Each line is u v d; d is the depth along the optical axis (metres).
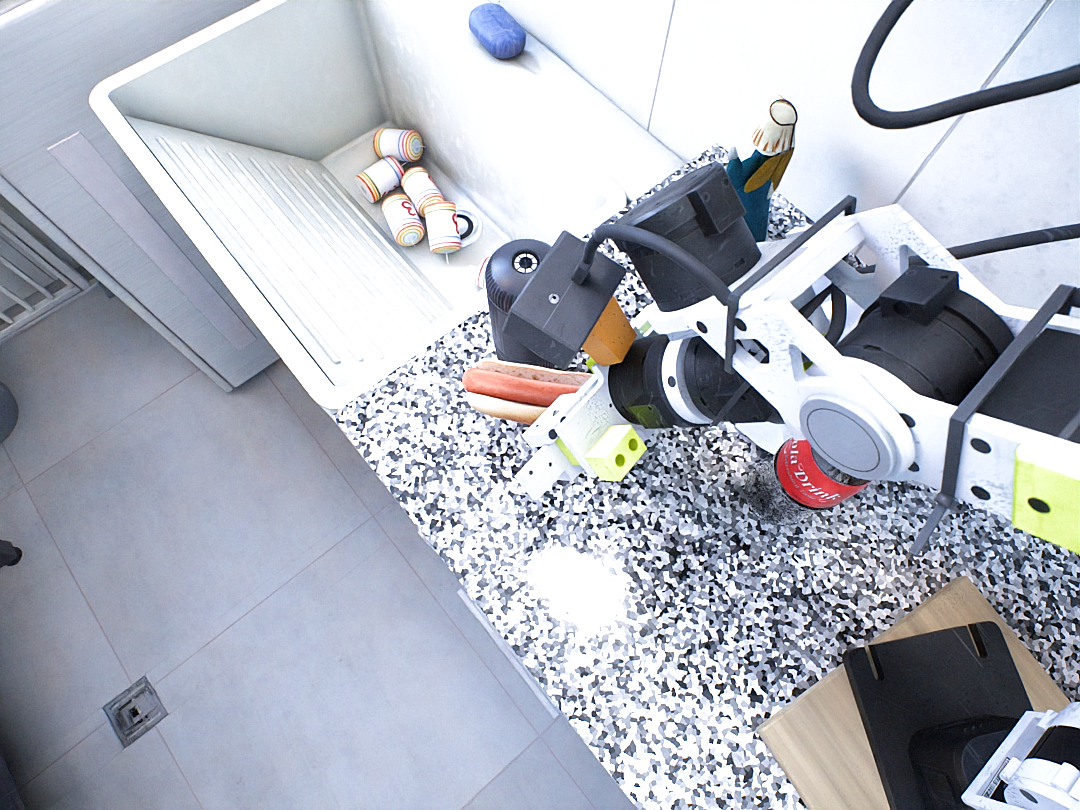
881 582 0.523
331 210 0.983
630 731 0.479
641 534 0.537
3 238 1.511
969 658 0.476
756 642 0.504
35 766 1.247
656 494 0.550
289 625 1.355
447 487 0.551
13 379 1.571
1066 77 0.193
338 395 0.638
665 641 0.504
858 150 0.572
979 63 0.450
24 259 1.583
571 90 0.800
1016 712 0.462
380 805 1.229
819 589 0.520
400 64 0.958
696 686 0.492
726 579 0.523
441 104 0.931
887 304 0.241
